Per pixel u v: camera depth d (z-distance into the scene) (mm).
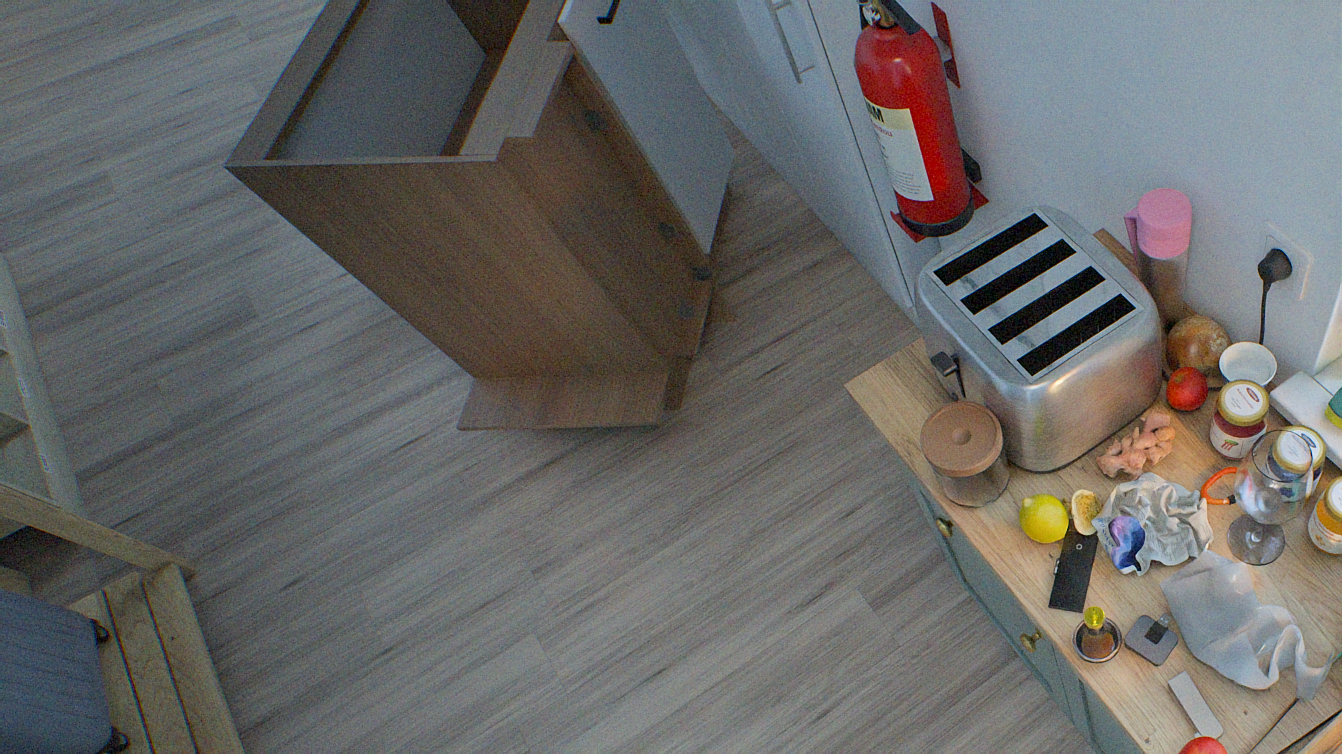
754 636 1968
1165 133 1117
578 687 1912
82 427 2216
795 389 2280
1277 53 877
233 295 2418
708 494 2135
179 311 2391
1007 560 1134
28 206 2570
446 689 1908
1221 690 1056
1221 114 1005
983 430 1090
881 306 2410
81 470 2158
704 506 2120
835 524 2099
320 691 1905
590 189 1806
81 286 2430
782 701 1900
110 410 2240
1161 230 1095
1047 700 1903
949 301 1091
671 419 2235
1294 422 1162
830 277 2458
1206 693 1054
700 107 2272
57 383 2278
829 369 2310
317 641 1958
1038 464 1162
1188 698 1042
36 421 2153
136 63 2869
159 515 2102
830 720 1881
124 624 1911
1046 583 1120
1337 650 1080
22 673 1644
